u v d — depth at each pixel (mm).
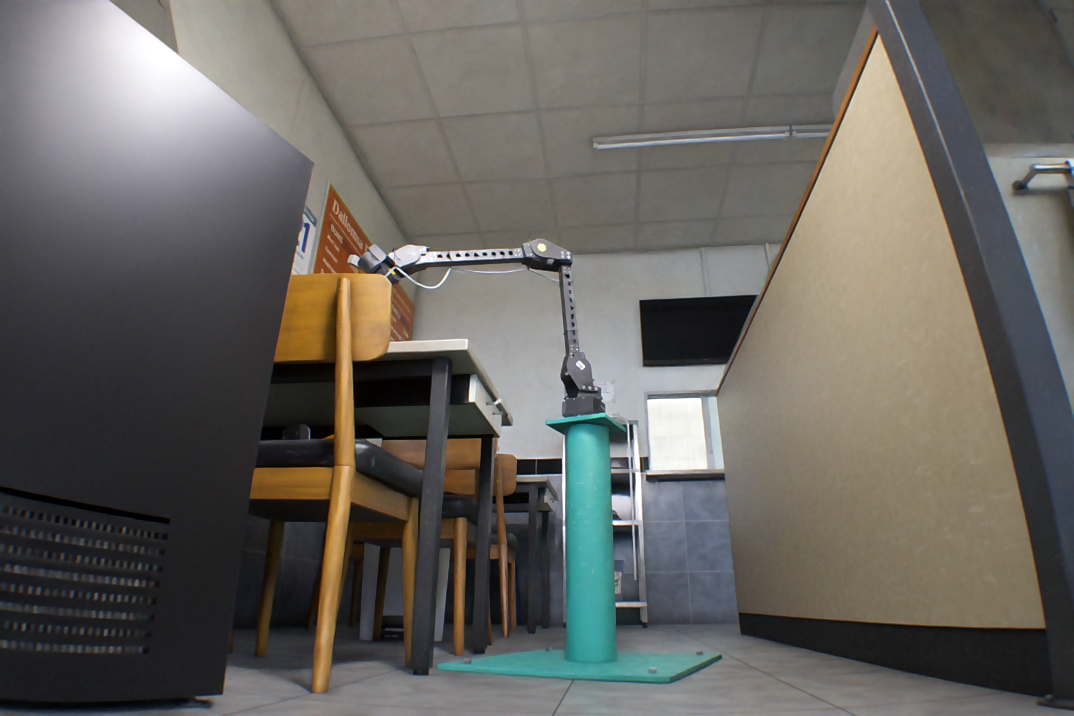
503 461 2865
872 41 1123
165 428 768
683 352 4369
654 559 3904
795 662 1382
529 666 1310
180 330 813
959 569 903
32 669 558
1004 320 772
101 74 750
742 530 2602
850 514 1375
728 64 3140
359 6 2814
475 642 1753
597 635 1416
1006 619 770
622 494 4091
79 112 717
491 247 4816
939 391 969
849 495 1381
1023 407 731
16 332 617
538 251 1810
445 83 3278
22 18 650
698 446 7655
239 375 890
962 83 1064
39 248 653
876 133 1156
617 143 3666
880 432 1207
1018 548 752
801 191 4132
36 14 668
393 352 1471
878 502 1220
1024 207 916
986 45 1098
